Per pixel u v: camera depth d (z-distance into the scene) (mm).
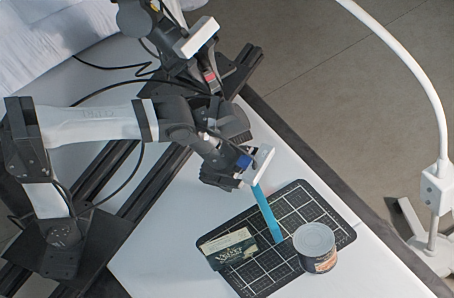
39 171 1349
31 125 1271
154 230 1744
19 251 1681
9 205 1804
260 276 1689
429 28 3043
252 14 3089
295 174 1797
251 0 3117
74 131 1305
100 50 1950
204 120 1397
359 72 2967
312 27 3058
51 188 1447
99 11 1882
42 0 1800
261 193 1686
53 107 1300
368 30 3046
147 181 1753
